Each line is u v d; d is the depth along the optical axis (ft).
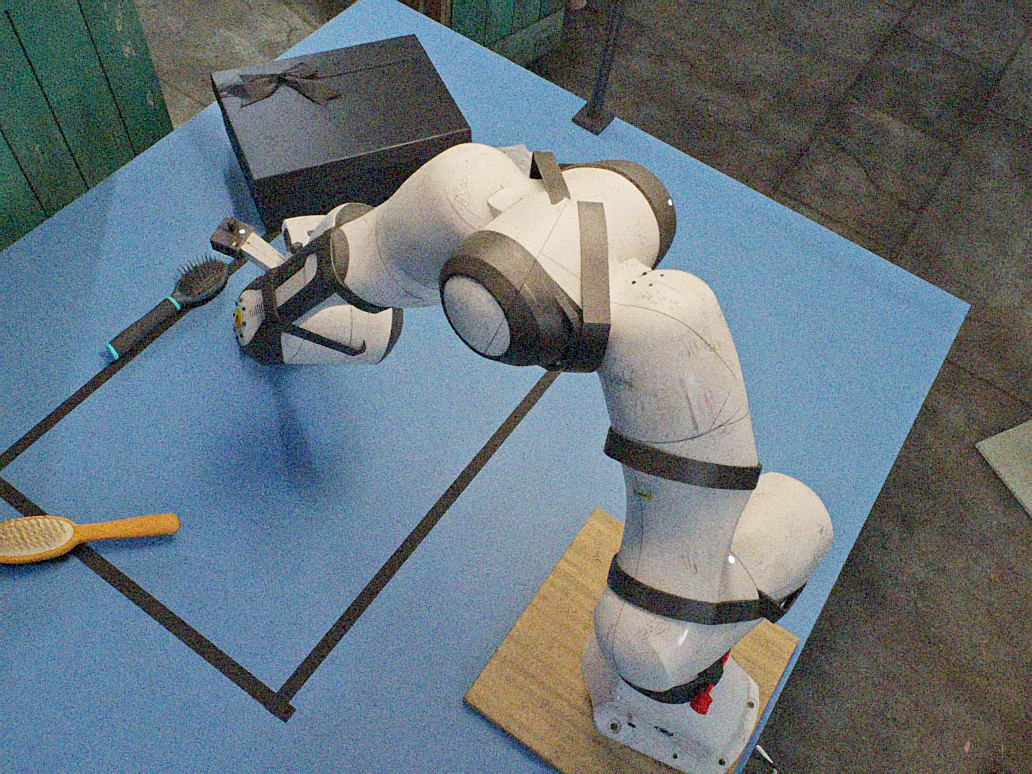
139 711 3.278
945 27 10.663
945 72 10.190
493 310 1.993
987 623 6.604
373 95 4.591
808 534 2.507
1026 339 8.140
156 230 4.488
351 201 4.607
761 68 9.872
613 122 5.279
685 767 3.293
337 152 4.346
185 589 3.536
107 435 3.857
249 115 4.419
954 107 9.862
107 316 4.183
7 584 3.474
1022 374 7.913
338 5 9.700
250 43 9.210
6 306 4.155
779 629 3.647
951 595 6.695
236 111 4.425
